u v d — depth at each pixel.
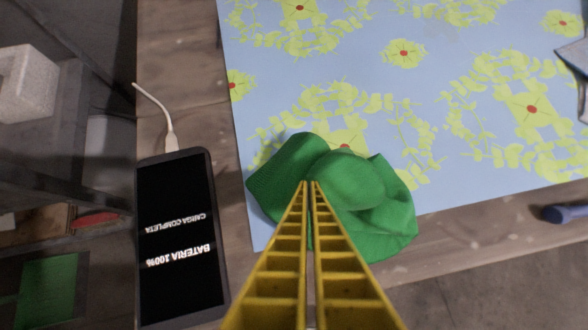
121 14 0.571
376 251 0.204
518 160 0.229
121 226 0.890
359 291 0.078
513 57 0.272
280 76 0.269
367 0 0.308
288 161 0.199
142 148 0.246
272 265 0.090
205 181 0.222
